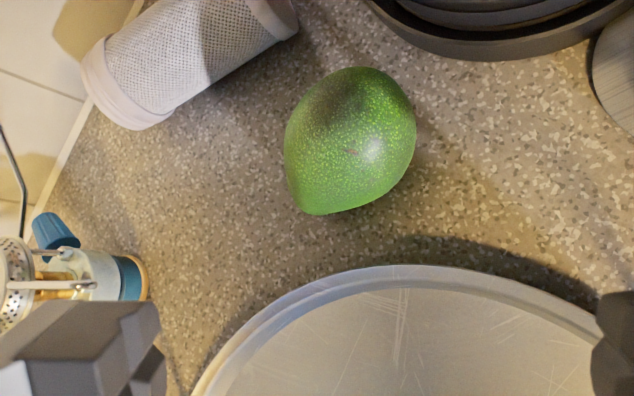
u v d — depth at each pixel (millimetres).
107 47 310
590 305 219
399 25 263
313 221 291
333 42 307
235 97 336
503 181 246
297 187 239
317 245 286
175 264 333
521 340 225
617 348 62
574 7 231
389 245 266
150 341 65
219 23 283
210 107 344
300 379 272
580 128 234
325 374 266
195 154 343
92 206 382
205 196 332
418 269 237
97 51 309
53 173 407
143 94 311
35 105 370
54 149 399
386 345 254
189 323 319
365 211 276
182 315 323
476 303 237
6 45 334
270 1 280
